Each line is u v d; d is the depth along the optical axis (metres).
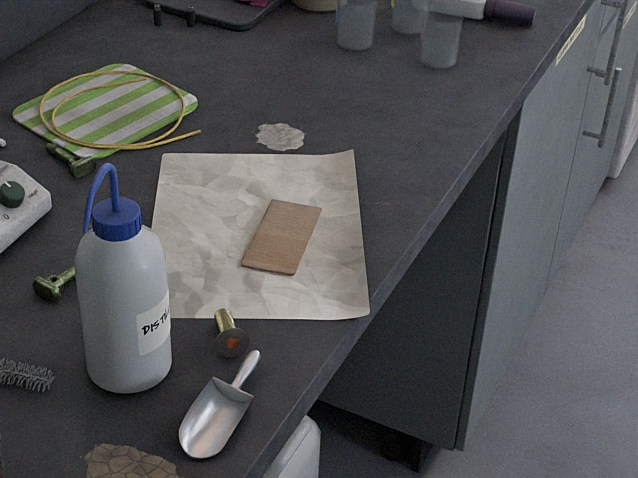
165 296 0.908
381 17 1.539
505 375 2.262
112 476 0.868
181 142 1.263
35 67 1.392
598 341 2.355
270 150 1.255
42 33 1.457
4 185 1.089
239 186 1.194
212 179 1.203
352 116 1.322
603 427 2.155
